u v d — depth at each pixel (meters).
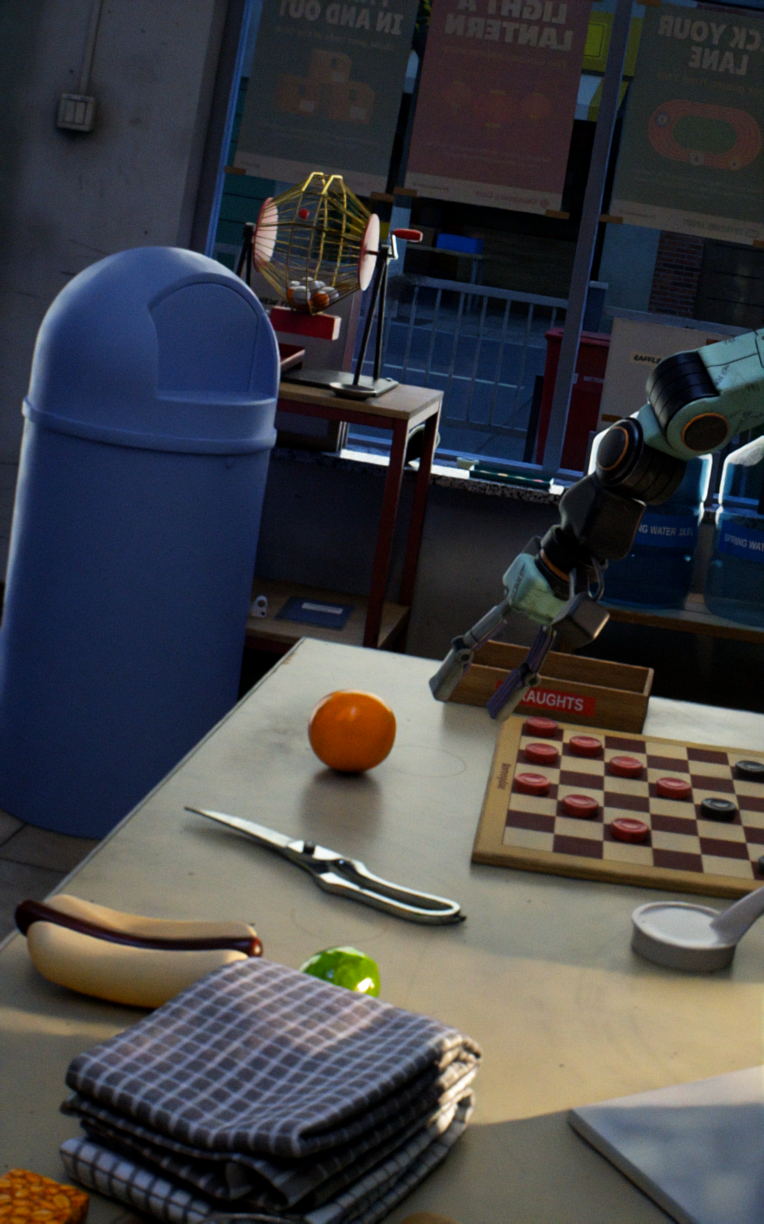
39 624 2.792
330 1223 0.687
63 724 2.776
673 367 1.050
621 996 1.030
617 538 1.067
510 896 1.164
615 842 1.280
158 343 2.843
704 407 1.024
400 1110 0.754
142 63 4.009
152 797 1.226
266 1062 0.756
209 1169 0.694
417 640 4.019
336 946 0.939
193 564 2.837
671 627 3.579
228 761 1.337
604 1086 0.908
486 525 4.012
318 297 3.651
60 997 0.892
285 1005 0.810
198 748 1.356
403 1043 0.786
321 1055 0.766
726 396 1.027
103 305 2.806
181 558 2.820
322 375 3.689
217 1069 0.743
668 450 1.054
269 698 1.524
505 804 1.326
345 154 4.145
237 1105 0.720
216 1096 0.722
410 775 1.385
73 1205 0.677
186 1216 0.685
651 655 4.010
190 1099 0.714
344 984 0.909
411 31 4.138
